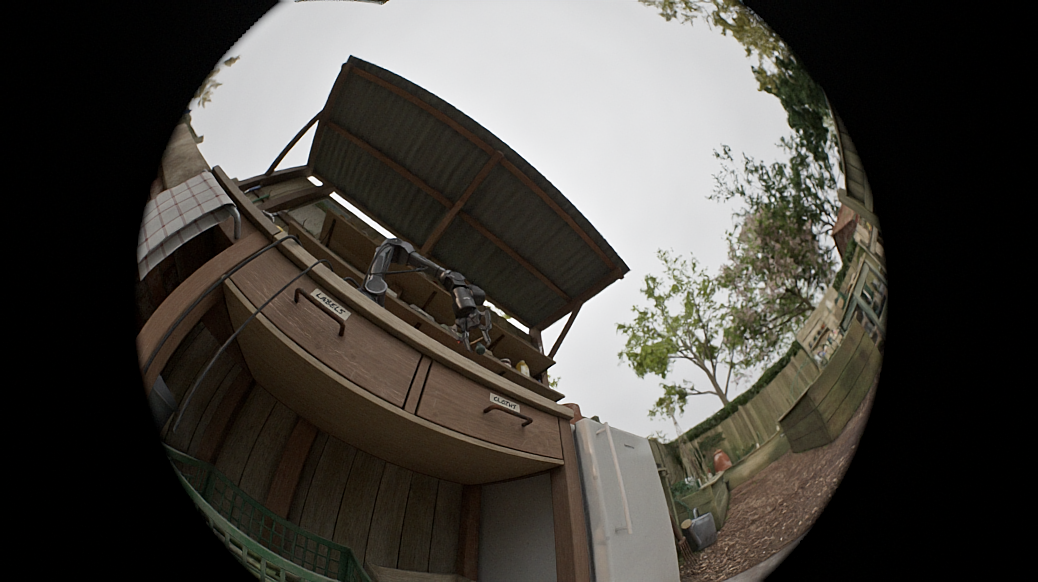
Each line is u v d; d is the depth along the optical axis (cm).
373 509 44.3
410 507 52.8
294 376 27.9
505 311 204.0
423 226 161.2
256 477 20.5
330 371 26.4
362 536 33.1
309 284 31.4
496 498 59.9
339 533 28.6
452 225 158.0
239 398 26.7
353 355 31.1
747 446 191.6
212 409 18.6
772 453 126.9
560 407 58.4
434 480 67.4
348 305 36.5
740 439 232.4
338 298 35.6
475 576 34.2
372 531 36.9
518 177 127.2
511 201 142.2
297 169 101.5
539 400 54.6
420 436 35.4
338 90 78.8
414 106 101.2
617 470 42.6
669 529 38.0
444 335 98.3
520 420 47.6
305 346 25.1
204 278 11.8
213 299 14.5
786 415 94.6
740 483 147.6
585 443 52.1
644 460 62.2
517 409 49.6
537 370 157.8
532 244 163.6
